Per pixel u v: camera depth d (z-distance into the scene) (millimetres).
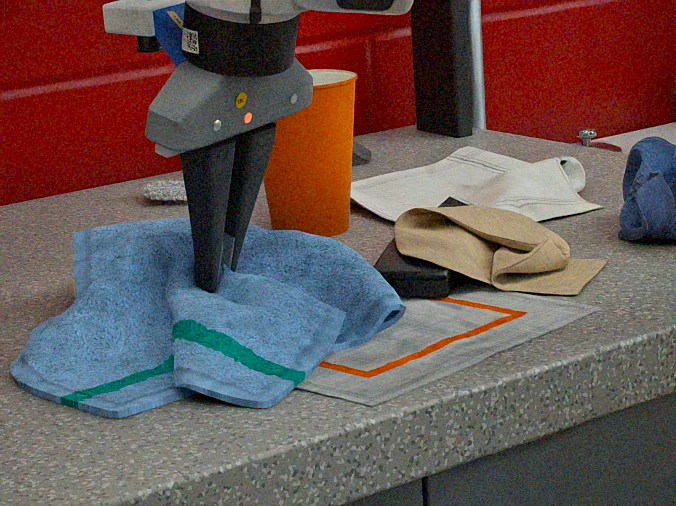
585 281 1071
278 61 924
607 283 1075
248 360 928
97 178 1459
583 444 1013
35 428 885
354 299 997
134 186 1447
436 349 965
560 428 944
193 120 911
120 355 969
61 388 932
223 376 911
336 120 1212
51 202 1408
